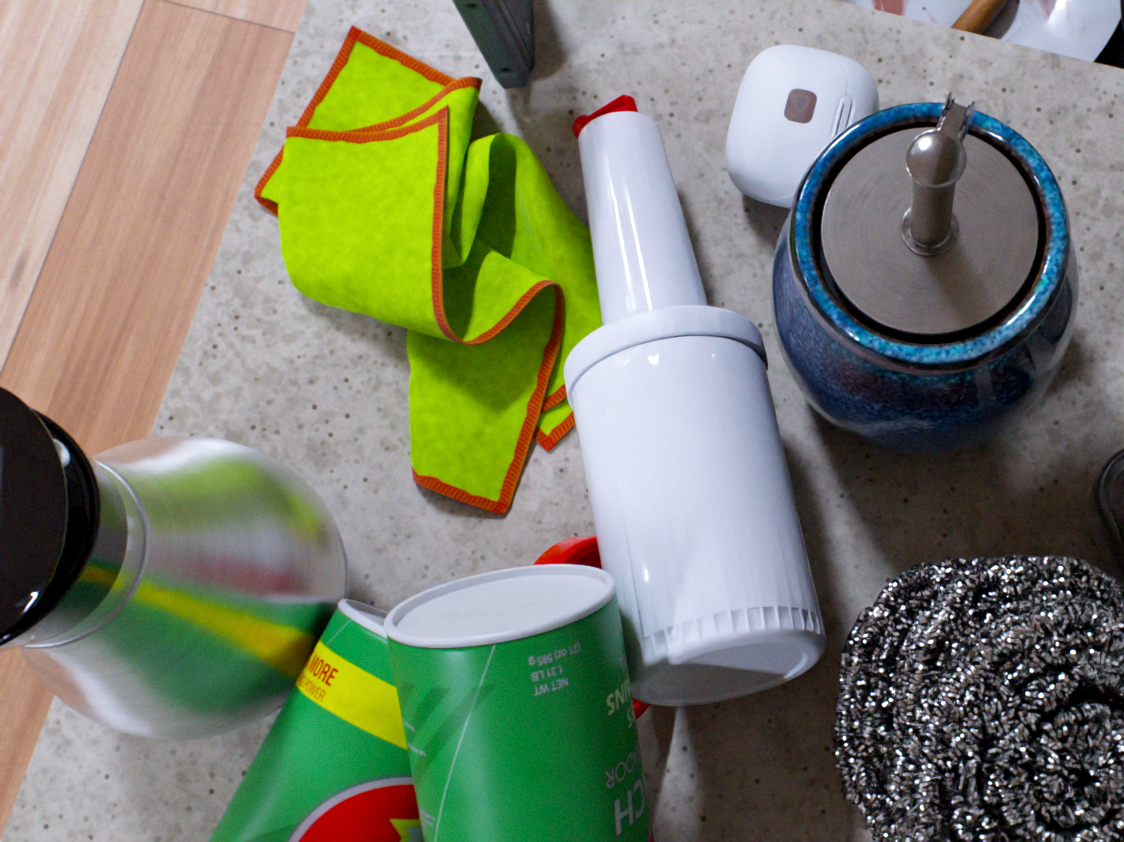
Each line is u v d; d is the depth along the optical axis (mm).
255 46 1550
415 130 595
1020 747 442
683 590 483
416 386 583
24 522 390
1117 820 441
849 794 518
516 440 582
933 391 500
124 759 563
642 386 510
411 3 621
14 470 391
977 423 522
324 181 593
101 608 435
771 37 617
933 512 579
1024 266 479
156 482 468
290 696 512
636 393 510
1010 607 477
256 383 590
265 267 599
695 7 620
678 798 560
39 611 397
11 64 1547
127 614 447
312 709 500
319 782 492
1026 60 615
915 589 574
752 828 557
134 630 455
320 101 611
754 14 619
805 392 542
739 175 582
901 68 614
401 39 618
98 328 1493
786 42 617
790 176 576
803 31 618
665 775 561
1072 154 607
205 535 475
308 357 592
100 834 558
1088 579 489
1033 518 579
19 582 390
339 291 581
